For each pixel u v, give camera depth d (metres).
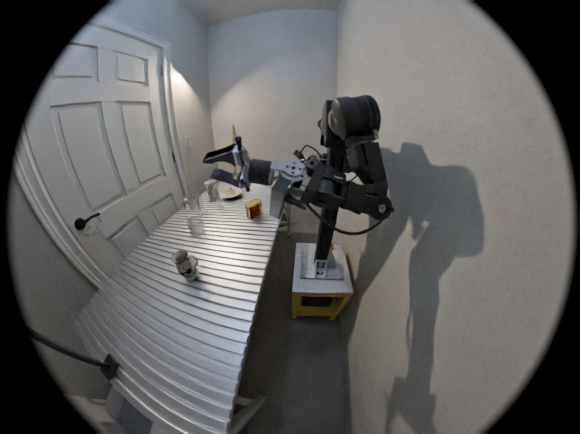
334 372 0.568
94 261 0.330
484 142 0.093
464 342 0.096
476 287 0.113
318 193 0.274
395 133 0.369
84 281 0.239
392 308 0.359
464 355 0.083
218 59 0.842
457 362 0.088
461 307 0.132
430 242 0.253
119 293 0.293
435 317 0.187
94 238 0.329
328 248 0.656
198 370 0.188
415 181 0.309
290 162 0.274
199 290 0.394
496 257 0.086
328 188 0.274
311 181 0.275
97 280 0.310
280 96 1.127
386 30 0.189
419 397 0.113
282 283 1.172
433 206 0.247
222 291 0.391
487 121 0.073
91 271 0.286
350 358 0.547
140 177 0.620
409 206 0.342
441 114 0.169
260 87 1.071
